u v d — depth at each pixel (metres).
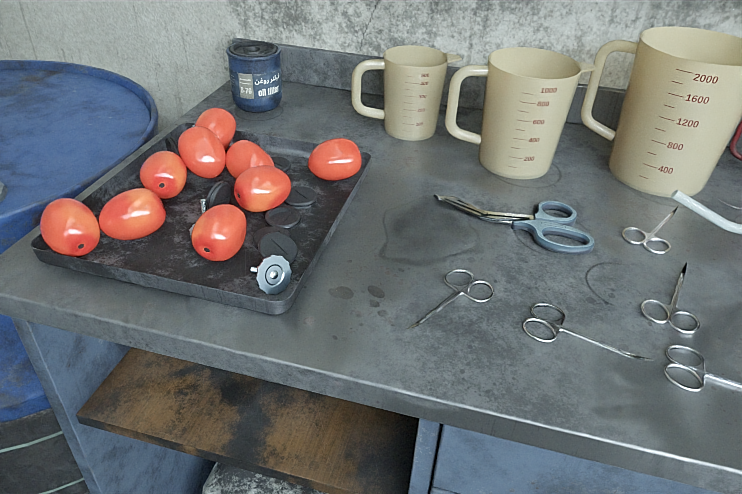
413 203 0.690
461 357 0.496
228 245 0.558
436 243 0.627
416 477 0.571
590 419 0.451
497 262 0.605
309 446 0.679
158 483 0.944
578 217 0.681
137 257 0.581
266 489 0.975
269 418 0.707
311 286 0.562
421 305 0.547
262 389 0.742
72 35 1.076
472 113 0.908
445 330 0.522
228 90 0.939
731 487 0.430
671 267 0.611
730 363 0.504
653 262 0.617
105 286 0.549
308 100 0.921
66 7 1.046
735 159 0.819
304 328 0.516
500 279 0.583
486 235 0.643
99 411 0.705
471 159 0.785
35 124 0.887
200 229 0.553
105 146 0.841
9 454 0.862
